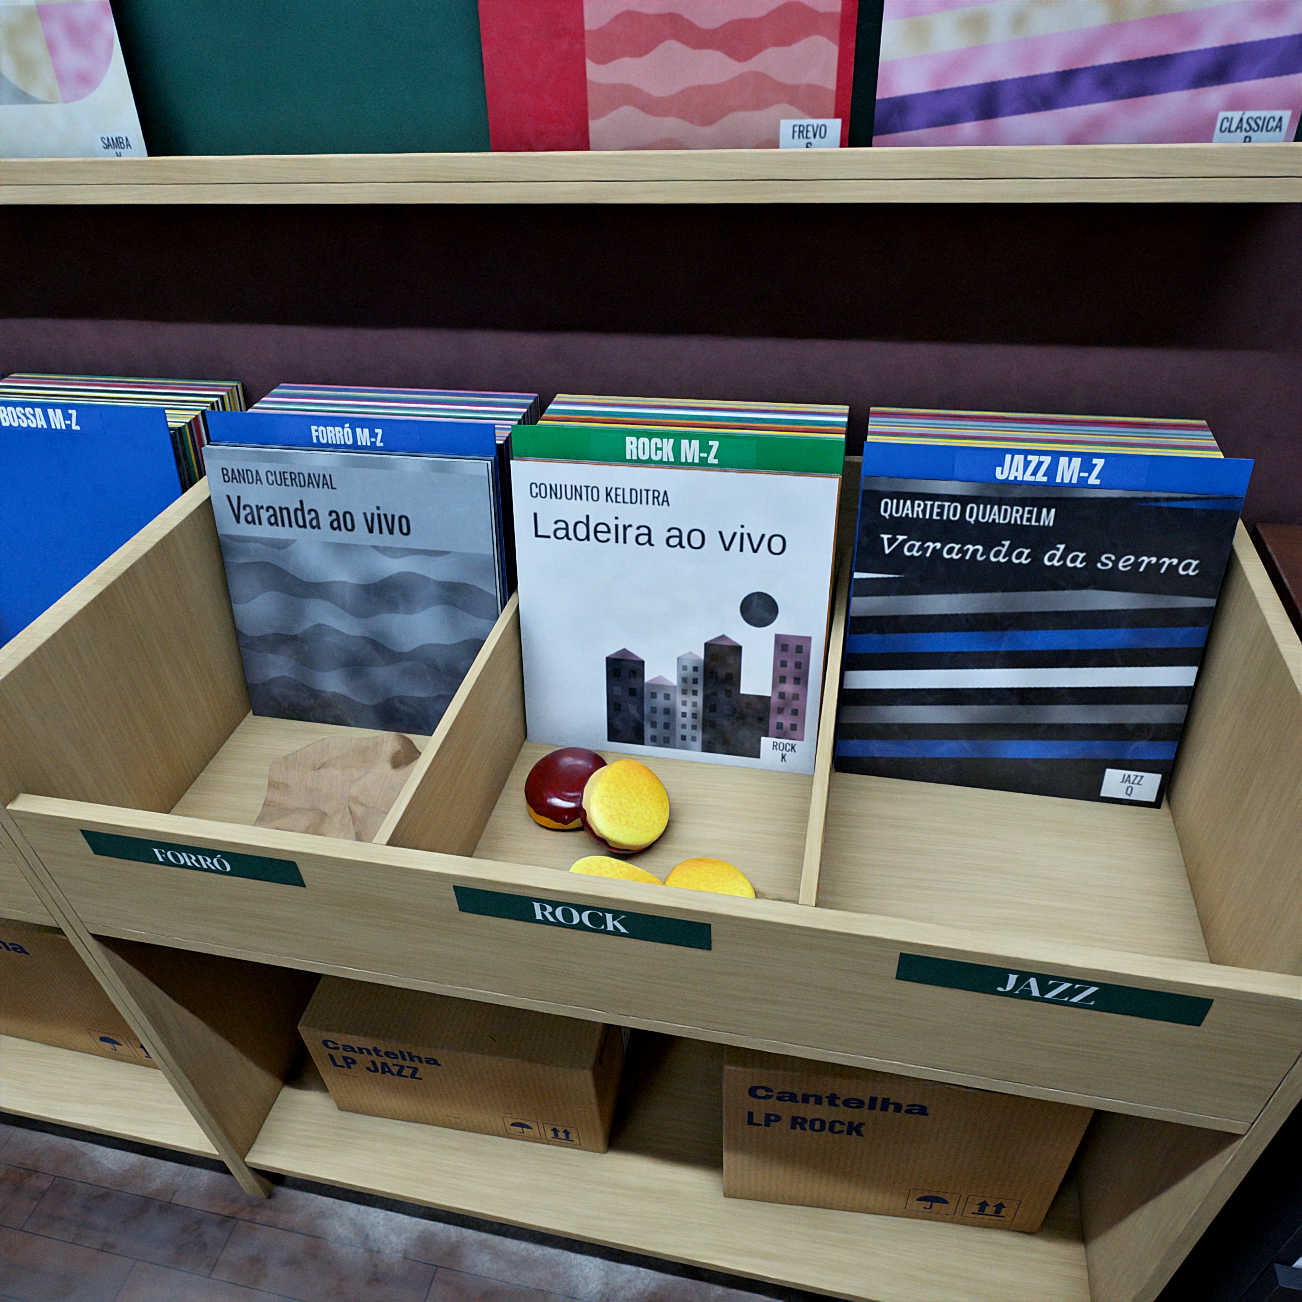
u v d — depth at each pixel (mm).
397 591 1031
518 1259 1222
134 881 854
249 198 921
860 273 924
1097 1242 1059
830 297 944
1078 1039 701
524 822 991
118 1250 1256
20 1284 1230
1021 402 967
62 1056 1356
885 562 916
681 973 759
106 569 937
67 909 913
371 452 983
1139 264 868
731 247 935
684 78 814
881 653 955
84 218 1064
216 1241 1258
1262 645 783
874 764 1008
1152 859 912
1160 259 862
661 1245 1127
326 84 912
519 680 1049
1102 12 732
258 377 1141
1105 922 861
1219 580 855
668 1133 1227
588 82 832
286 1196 1297
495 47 834
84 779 910
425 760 842
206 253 1058
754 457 905
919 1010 721
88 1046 1337
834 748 1050
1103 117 764
